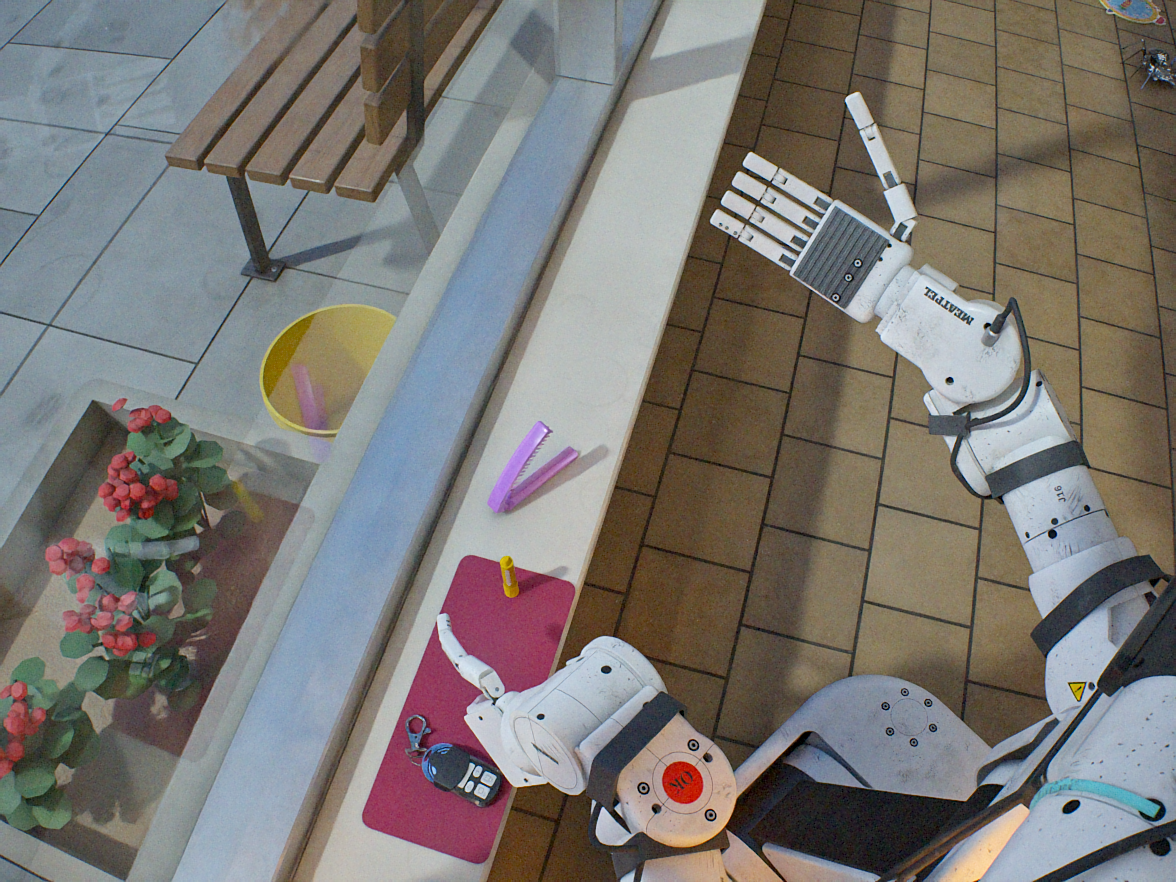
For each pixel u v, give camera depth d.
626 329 1.237
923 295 0.737
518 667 0.986
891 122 2.321
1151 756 0.319
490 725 0.771
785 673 1.546
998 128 2.322
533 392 1.182
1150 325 1.963
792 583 1.635
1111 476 1.751
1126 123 2.359
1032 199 2.176
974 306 0.720
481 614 1.019
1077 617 0.683
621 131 1.455
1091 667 0.659
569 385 1.187
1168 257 2.081
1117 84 2.458
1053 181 2.215
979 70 2.461
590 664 0.675
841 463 1.768
